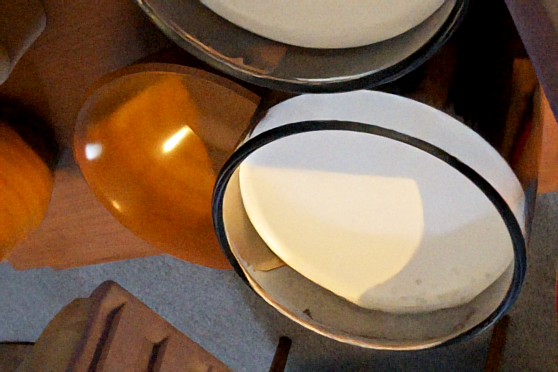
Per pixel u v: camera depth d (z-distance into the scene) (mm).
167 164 389
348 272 253
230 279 1630
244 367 1803
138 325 73
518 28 50
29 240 500
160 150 387
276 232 251
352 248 246
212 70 315
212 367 76
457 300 244
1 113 432
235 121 378
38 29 383
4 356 2077
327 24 202
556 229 1320
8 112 431
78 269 1757
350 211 237
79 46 393
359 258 248
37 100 423
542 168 359
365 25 199
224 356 1798
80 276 1771
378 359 1654
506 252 229
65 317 72
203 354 76
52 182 429
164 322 75
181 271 1658
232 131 383
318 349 1688
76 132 351
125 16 374
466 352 1567
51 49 399
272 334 1700
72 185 456
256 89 316
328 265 254
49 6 383
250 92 312
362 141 221
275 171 236
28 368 69
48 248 499
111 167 373
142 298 1753
